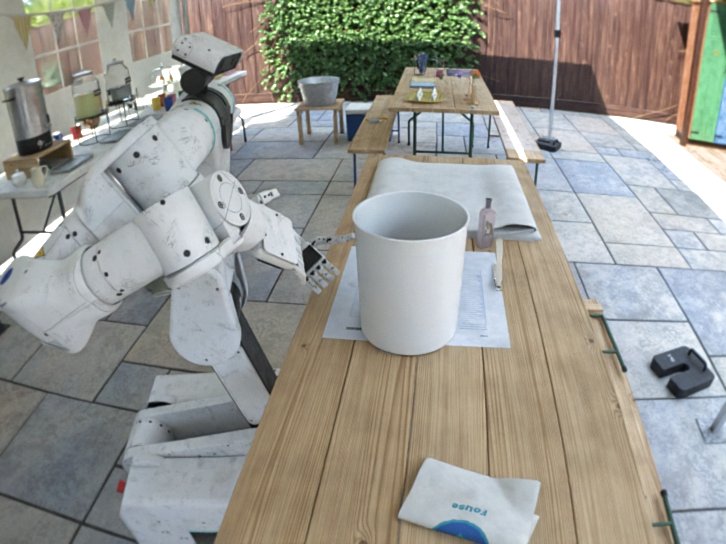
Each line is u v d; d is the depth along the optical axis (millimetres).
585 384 921
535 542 639
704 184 3916
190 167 713
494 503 693
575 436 810
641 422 1665
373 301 983
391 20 5796
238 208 607
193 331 1004
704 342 2059
